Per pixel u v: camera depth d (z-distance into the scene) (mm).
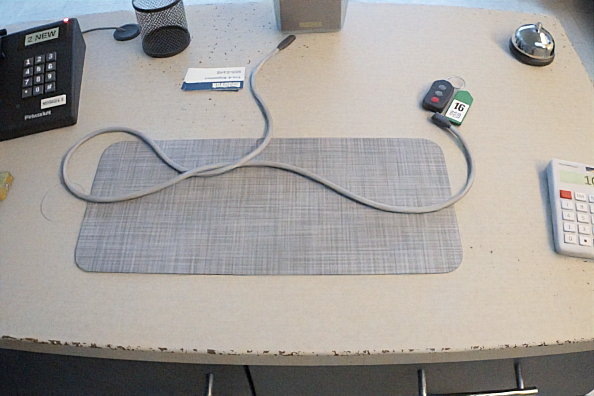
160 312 597
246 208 675
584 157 713
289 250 638
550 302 585
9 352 649
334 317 589
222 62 846
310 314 592
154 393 744
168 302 605
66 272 630
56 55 800
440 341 566
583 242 613
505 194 678
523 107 773
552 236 638
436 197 677
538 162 709
